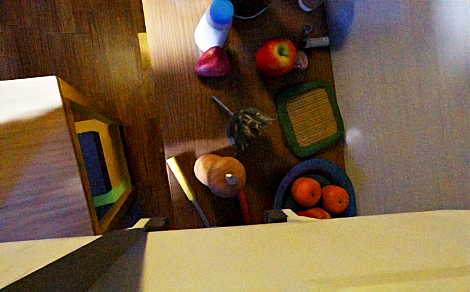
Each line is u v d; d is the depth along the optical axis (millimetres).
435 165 393
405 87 421
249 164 496
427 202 413
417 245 61
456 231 69
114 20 1198
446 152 375
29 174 454
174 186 451
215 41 432
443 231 69
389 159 471
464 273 52
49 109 465
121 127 1200
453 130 362
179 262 58
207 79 473
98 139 1004
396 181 464
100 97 1174
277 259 57
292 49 450
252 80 502
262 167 505
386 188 487
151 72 1248
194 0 468
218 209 475
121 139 1101
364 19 480
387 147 472
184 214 455
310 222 81
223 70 451
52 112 466
